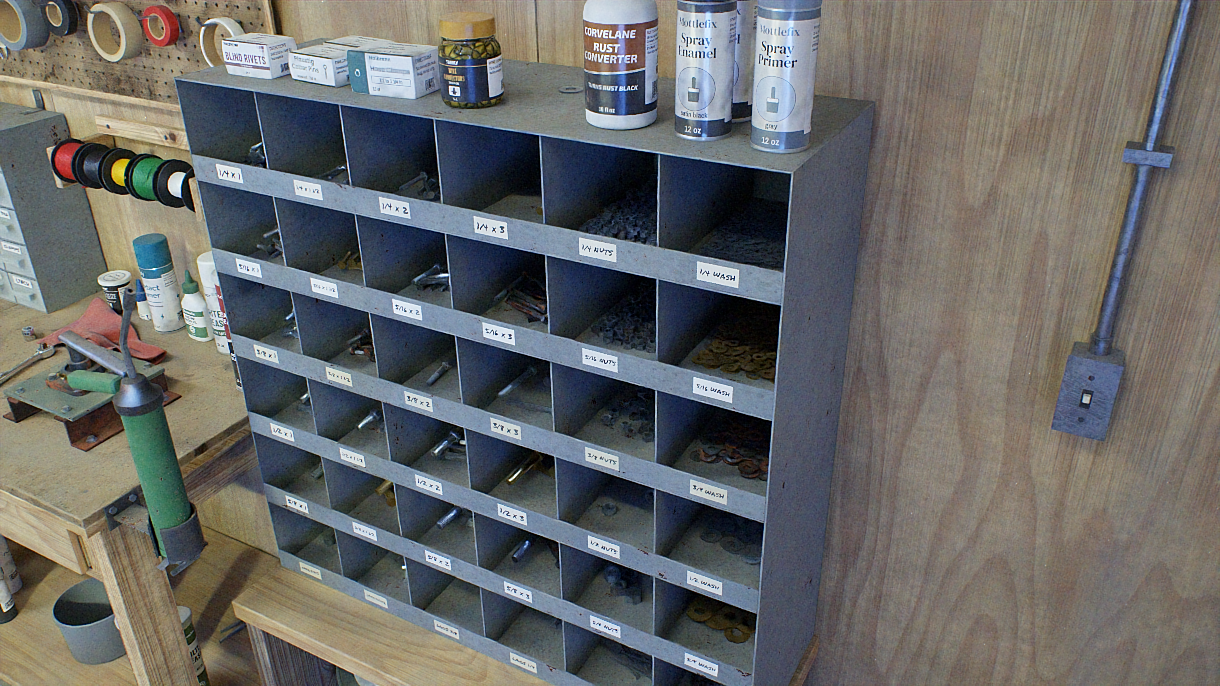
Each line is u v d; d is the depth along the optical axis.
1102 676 1.418
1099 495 1.304
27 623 2.219
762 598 1.279
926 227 1.266
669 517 1.351
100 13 1.766
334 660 1.653
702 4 1.026
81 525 1.515
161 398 1.397
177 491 1.460
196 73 1.416
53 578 2.349
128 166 1.812
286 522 1.806
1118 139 1.114
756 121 1.053
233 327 1.593
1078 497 1.320
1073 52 1.099
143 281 1.994
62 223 2.114
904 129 1.227
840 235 1.221
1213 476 1.221
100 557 1.601
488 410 1.444
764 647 1.351
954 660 1.536
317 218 1.491
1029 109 1.146
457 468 1.572
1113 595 1.356
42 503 1.551
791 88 1.018
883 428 1.422
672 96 1.263
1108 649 1.395
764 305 1.379
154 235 1.989
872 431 1.433
